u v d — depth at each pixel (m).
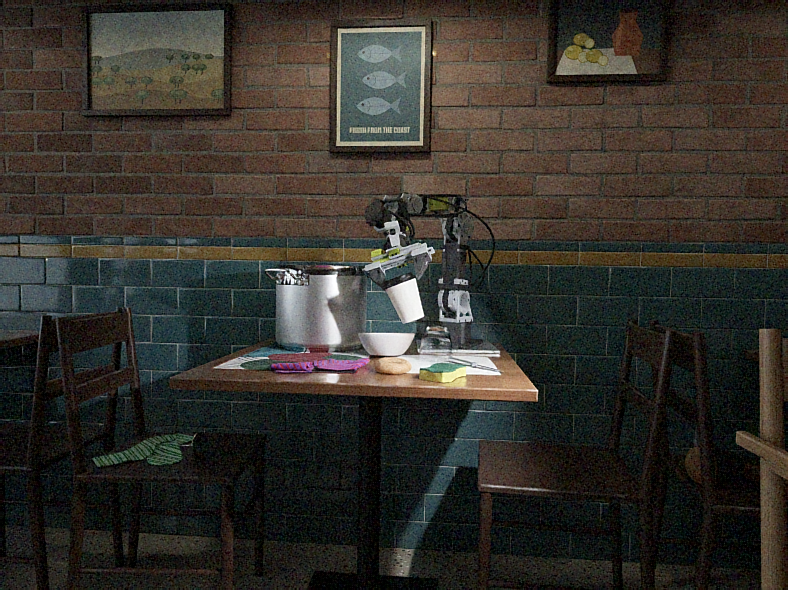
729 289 1.932
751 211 1.914
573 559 2.025
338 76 2.006
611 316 1.971
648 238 1.949
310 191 2.045
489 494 1.463
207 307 2.099
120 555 1.918
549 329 1.993
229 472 1.518
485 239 1.999
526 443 1.820
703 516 1.372
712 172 1.920
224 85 2.033
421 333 2.034
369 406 1.620
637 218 1.950
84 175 2.121
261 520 1.868
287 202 2.056
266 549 2.060
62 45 2.104
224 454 1.663
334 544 2.103
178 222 2.095
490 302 2.006
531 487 1.448
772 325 1.926
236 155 2.063
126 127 2.094
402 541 2.077
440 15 1.974
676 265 1.944
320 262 2.055
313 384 1.253
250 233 2.073
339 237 2.047
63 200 2.133
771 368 0.800
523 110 1.965
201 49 2.045
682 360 1.456
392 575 1.898
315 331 1.677
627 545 2.006
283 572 1.906
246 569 1.921
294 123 2.039
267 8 2.027
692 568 1.976
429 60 1.965
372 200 2.027
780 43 1.881
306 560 1.987
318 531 2.104
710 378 1.952
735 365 1.943
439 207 1.721
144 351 2.130
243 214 2.075
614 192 1.951
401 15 1.986
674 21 1.907
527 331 2.000
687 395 1.962
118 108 2.083
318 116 2.030
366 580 1.645
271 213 2.063
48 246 2.143
